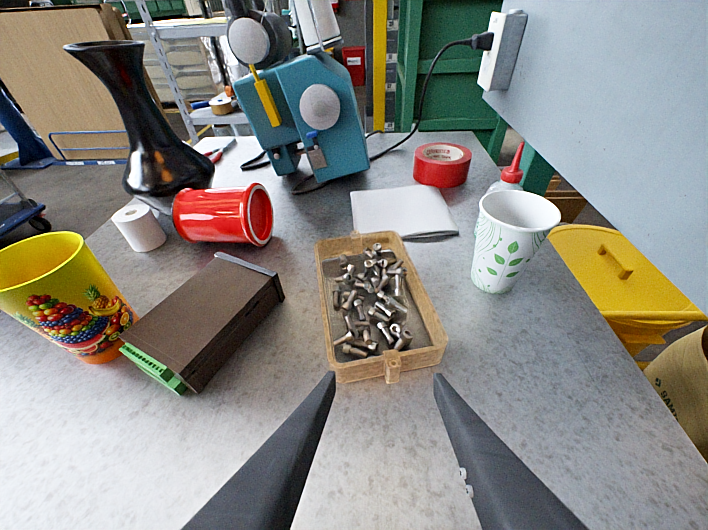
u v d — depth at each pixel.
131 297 0.392
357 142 0.536
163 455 0.253
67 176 2.701
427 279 0.395
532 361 0.303
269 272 0.348
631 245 0.932
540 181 0.545
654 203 0.286
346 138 0.532
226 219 0.405
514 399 0.276
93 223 2.095
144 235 0.448
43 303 0.252
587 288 0.808
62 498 0.234
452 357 0.310
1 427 0.276
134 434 0.267
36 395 0.297
